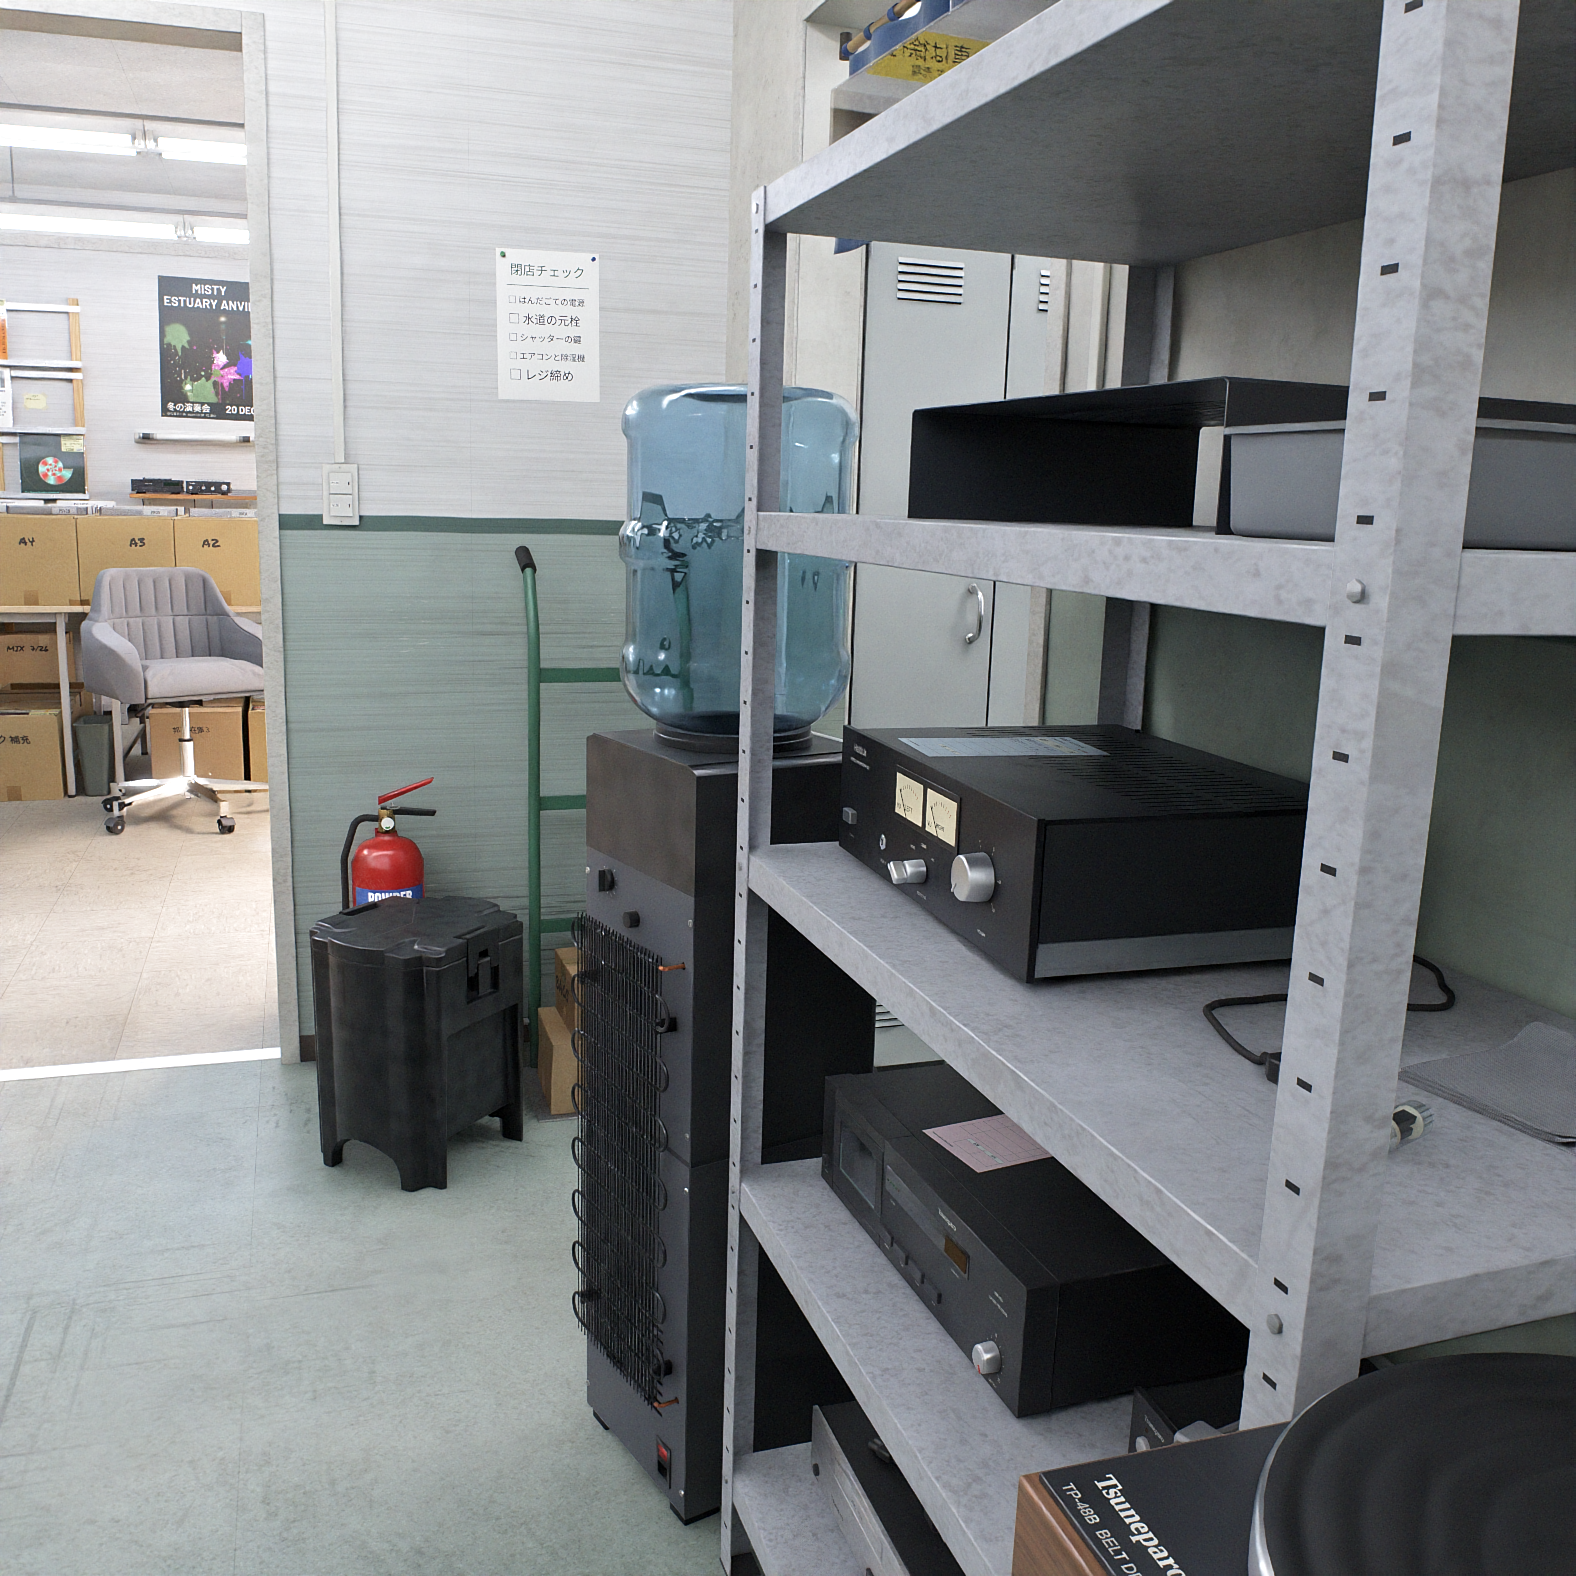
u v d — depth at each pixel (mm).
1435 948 1172
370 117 2734
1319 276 1274
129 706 7766
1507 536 674
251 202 2691
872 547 1105
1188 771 1239
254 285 2721
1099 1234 1176
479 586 2976
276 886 2957
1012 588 2867
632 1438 1790
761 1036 1526
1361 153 987
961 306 2716
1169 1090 883
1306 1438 540
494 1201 2477
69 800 5477
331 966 2480
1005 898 1073
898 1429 1117
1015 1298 1106
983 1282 1157
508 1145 2692
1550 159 979
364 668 2935
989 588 2851
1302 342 1300
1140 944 1071
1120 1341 1133
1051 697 1767
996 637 2877
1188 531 948
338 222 2743
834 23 2506
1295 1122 644
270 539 2821
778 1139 1660
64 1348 2006
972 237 1356
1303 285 1295
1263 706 1375
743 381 2929
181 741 5179
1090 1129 824
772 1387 1726
